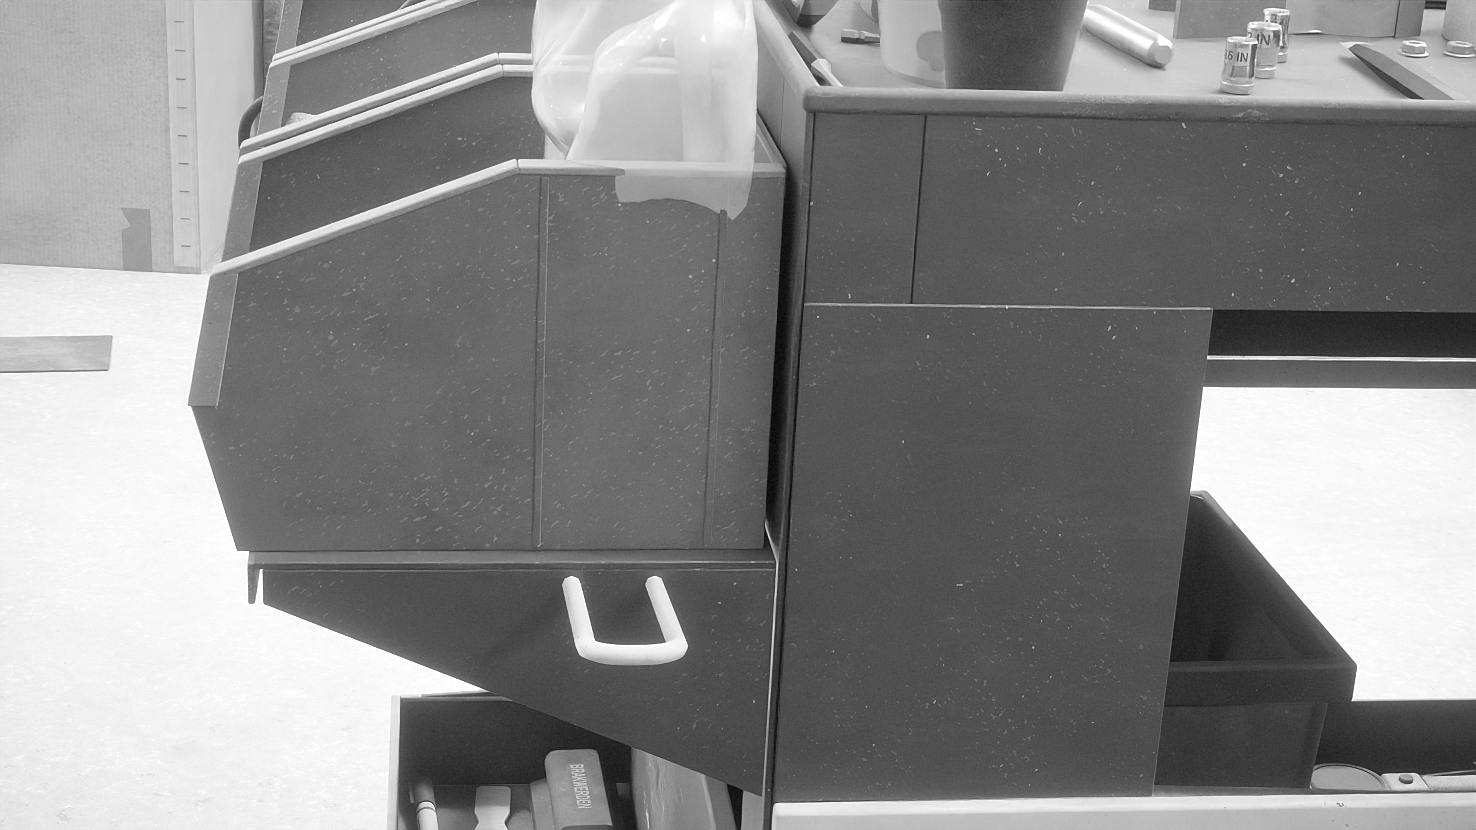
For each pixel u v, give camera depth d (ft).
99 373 12.051
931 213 3.679
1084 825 4.049
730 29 4.515
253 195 4.249
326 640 9.390
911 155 3.643
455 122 4.278
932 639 3.924
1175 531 3.905
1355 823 4.109
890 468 3.809
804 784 3.993
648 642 3.881
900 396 3.767
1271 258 3.768
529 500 3.818
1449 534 10.949
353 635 3.819
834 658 3.916
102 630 9.376
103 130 13.343
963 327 3.739
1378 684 9.478
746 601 3.875
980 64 3.704
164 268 13.614
